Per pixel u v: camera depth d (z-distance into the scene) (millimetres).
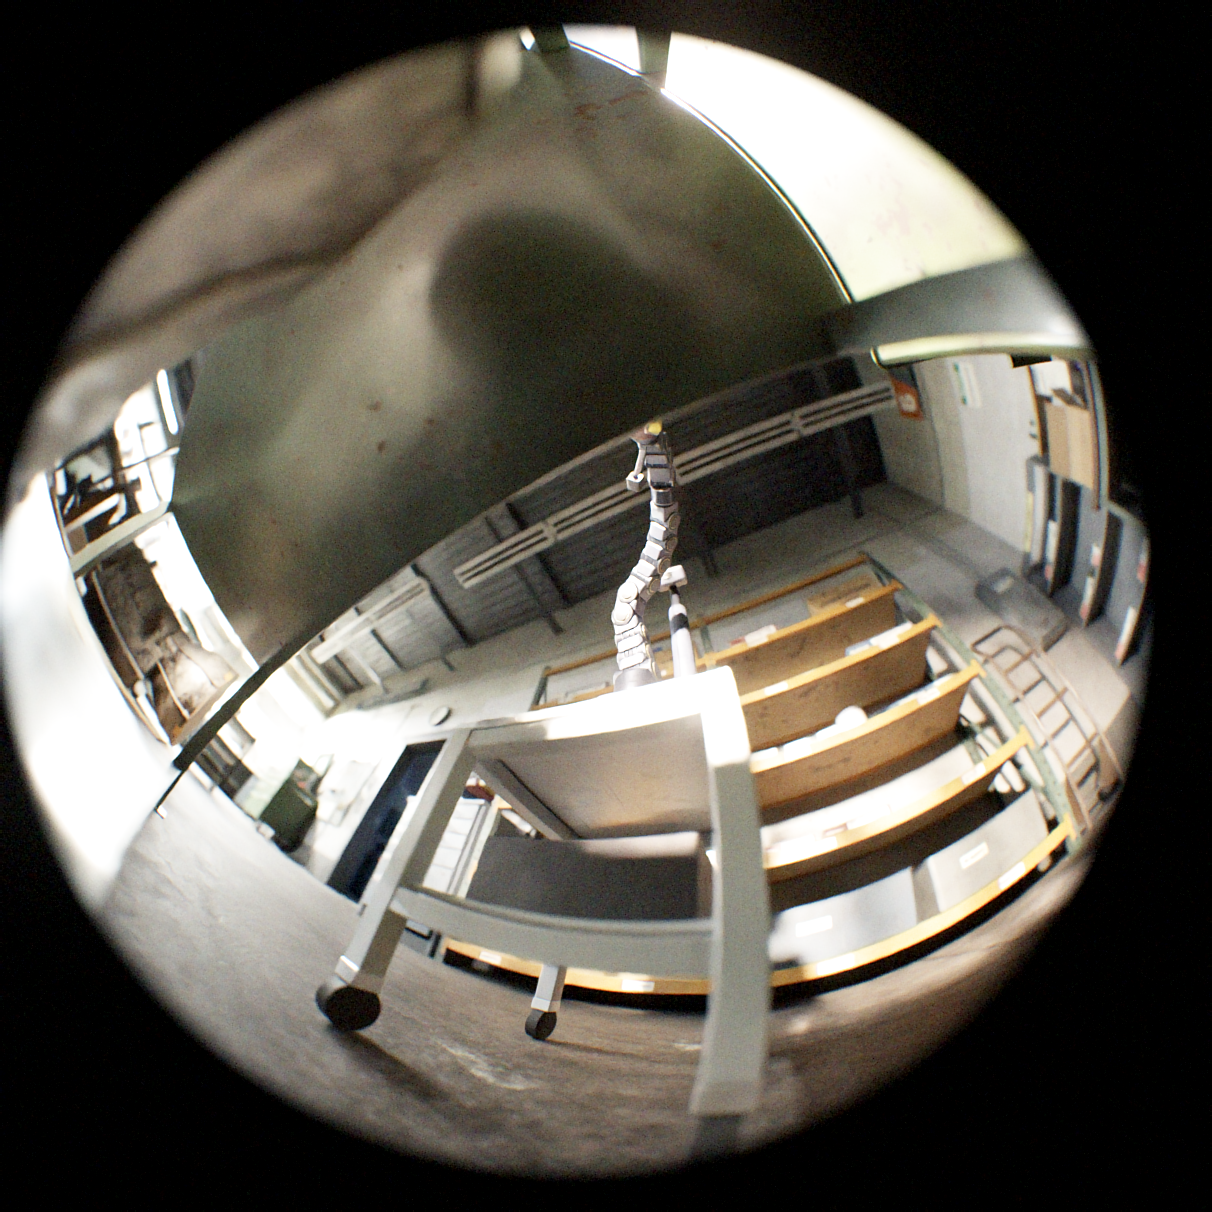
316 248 58
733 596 2907
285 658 554
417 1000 272
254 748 4528
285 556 404
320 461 315
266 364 250
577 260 184
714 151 86
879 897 458
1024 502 814
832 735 1004
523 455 283
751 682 1822
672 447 3421
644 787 458
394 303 215
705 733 376
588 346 226
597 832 574
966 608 1209
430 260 189
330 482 328
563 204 151
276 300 79
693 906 204
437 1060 96
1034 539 792
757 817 193
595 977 656
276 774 3247
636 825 533
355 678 6724
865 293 181
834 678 1280
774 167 110
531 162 121
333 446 303
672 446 3400
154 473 1577
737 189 112
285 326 223
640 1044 236
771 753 1160
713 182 113
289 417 289
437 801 349
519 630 4872
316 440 302
